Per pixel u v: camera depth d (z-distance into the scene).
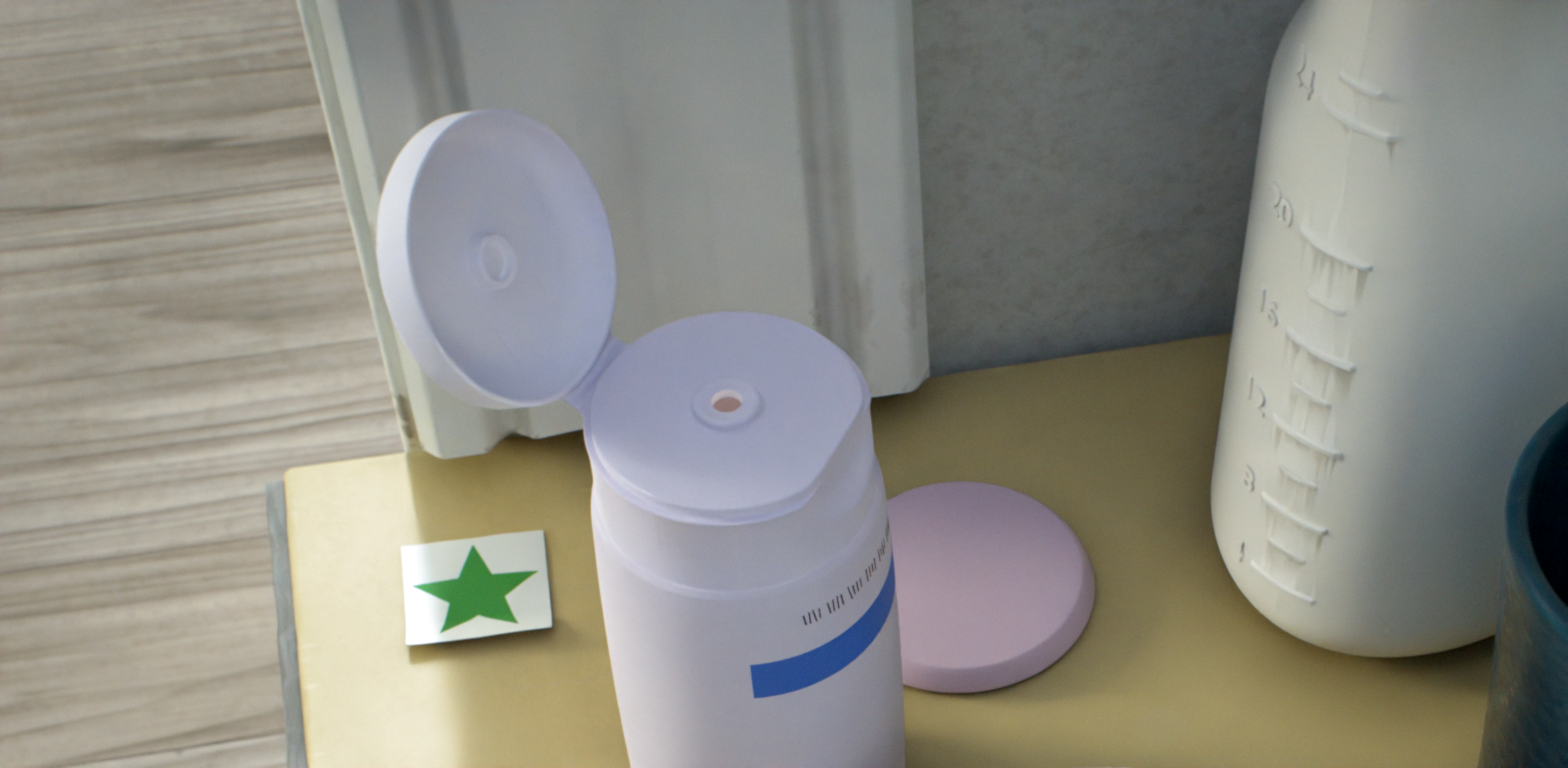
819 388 0.575
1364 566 0.655
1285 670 0.687
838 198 0.676
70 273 2.060
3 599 1.901
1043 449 0.725
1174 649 0.690
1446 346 0.611
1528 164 0.585
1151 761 0.673
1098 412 0.732
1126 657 0.689
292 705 0.686
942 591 0.692
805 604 0.579
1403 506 0.642
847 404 0.573
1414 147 0.581
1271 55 0.694
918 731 0.678
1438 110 0.576
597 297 0.586
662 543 0.567
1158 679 0.686
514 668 0.688
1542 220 0.593
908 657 0.681
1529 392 0.625
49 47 2.186
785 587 0.575
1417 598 0.661
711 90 0.648
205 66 2.175
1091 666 0.688
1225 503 0.677
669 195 0.671
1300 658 0.689
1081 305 0.740
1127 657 0.689
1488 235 0.592
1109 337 0.750
